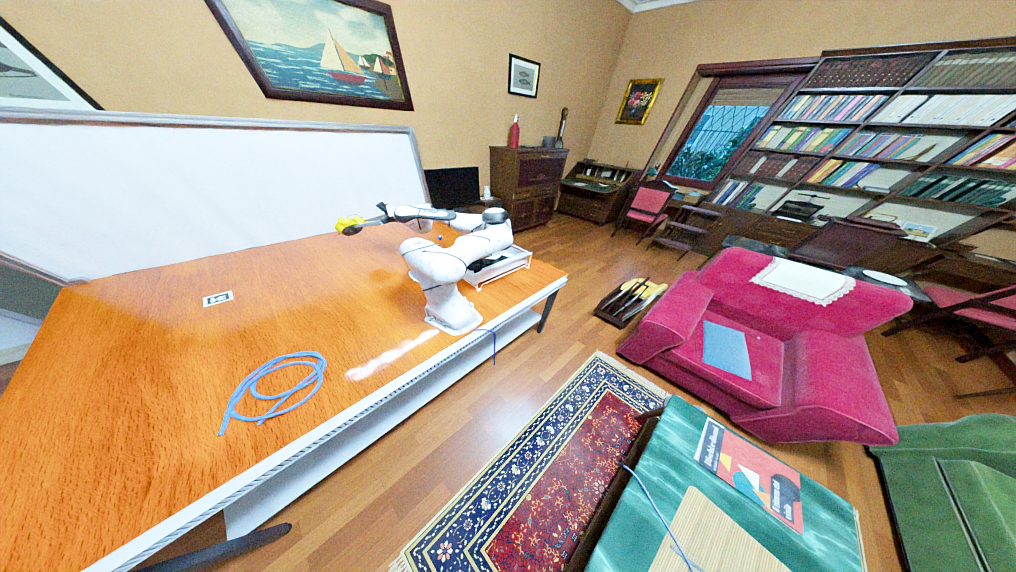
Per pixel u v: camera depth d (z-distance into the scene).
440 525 0.855
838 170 1.993
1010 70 1.388
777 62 2.011
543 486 0.967
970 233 1.746
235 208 1.034
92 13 0.861
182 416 0.528
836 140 1.918
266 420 0.533
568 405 1.256
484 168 2.473
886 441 0.784
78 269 0.856
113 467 0.449
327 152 1.130
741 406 1.125
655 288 2.001
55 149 0.699
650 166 3.214
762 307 1.314
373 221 0.994
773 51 2.006
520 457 1.046
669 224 2.751
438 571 0.768
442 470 0.992
